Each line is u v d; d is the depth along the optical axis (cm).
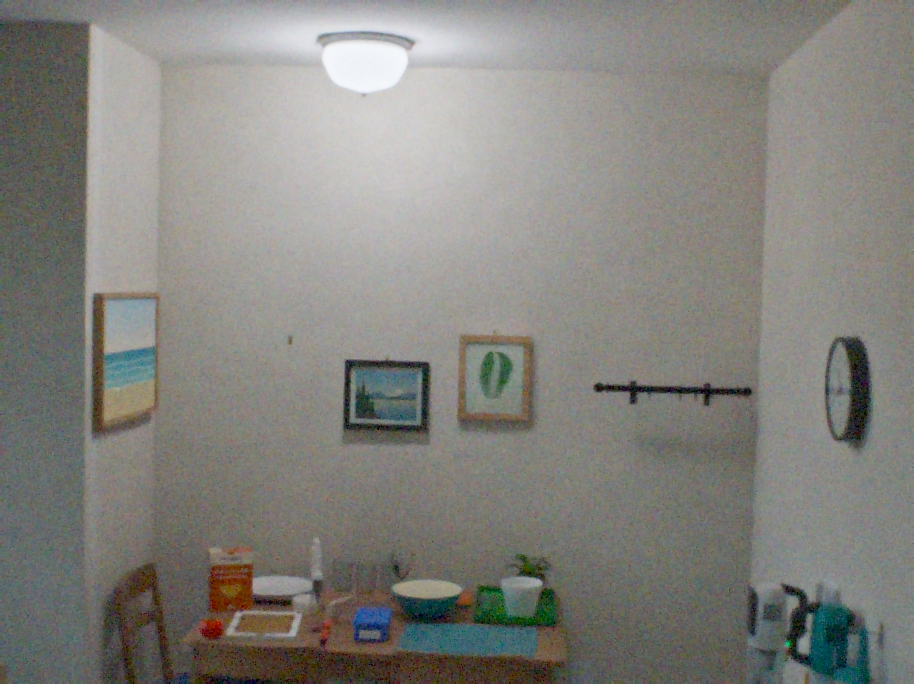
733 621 423.5
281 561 431.2
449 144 420.8
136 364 401.6
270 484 430.1
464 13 333.1
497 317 422.8
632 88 416.5
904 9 260.7
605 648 426.4
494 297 422.6
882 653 263.7
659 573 424.1
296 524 430.3
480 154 420.4
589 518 424.5
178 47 391.8
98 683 378.4
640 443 422.3
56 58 357.2
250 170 425.0
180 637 434.6
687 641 424.7
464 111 420.0
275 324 427.2
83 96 357.3
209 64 422.3
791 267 371.0
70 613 365.2
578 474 424.0
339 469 428.5
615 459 423.0
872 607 272.8
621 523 424.0
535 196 420.1
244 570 391.9
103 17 347.6
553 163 419.2
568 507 424.7
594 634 426.4
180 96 425.1
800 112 363.4
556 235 420.4
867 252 286.4
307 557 430.6
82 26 356.3
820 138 336.9
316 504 429.5
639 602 425.0
